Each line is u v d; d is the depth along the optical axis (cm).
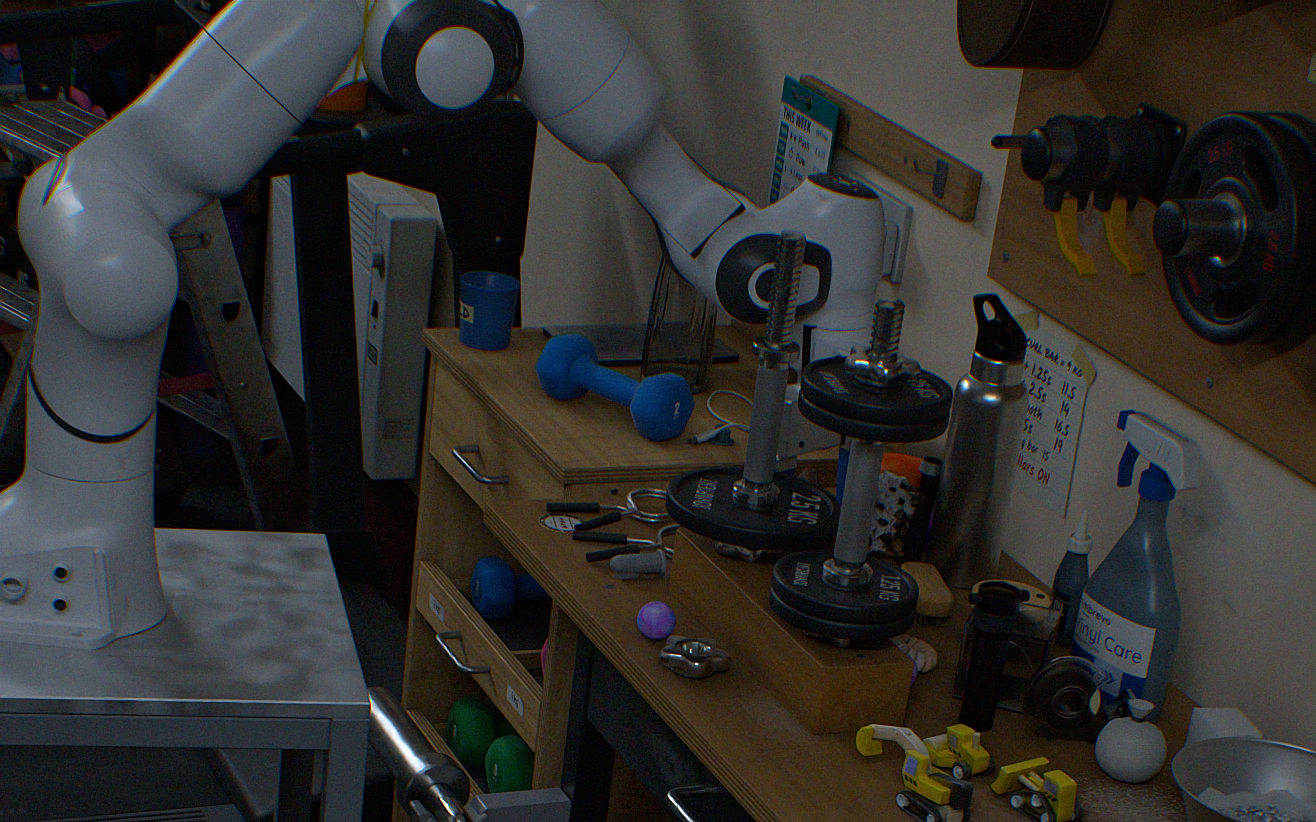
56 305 229.9
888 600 244.0
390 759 281.7
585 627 263.8
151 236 227.6
